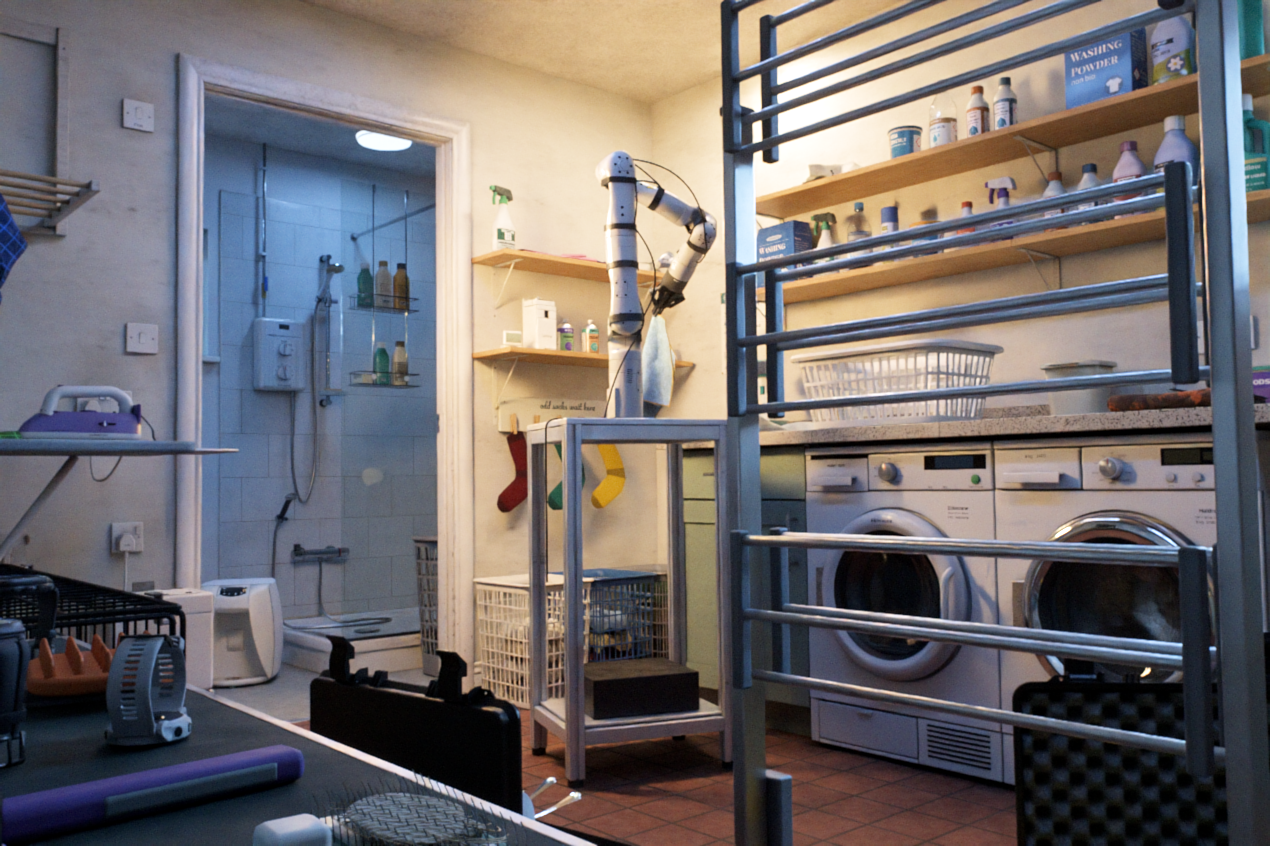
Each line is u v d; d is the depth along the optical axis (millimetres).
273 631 4103
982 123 3179
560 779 2743
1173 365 997
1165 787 1628
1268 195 2490
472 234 3909
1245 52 2566
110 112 3111
